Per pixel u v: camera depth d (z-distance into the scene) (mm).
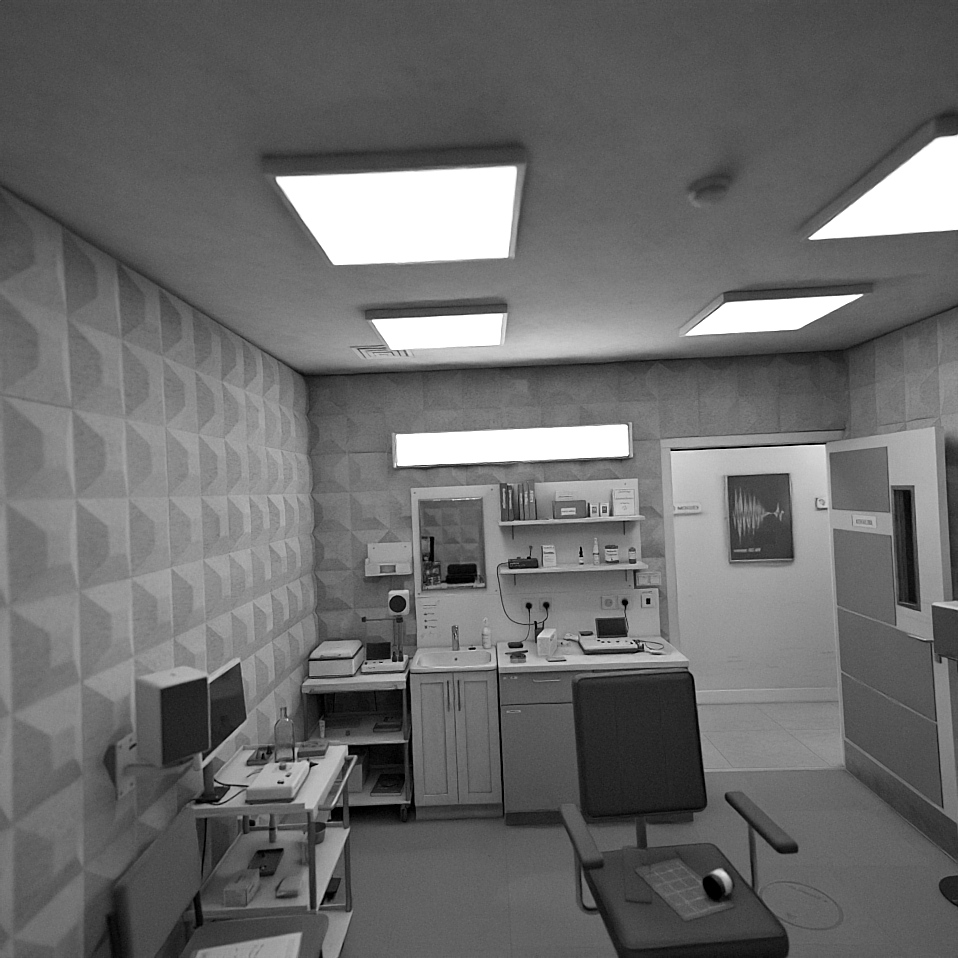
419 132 1391
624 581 3992
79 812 1714
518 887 2974
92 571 1807
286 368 3663
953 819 3072
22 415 1565
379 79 1214
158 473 2145
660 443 4051
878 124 1463
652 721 2354
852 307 3019
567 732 3441
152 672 2080
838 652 4014
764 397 4032
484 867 3137
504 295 2562
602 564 3892
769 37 1158
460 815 3602
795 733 4622
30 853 1553
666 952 1845
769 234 2064
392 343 3142
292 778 2248
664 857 2251
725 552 5277
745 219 1935
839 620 3969
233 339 2882
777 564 5271
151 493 2152
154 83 1210
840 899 2837
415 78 1215
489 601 4003
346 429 4074
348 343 3258
